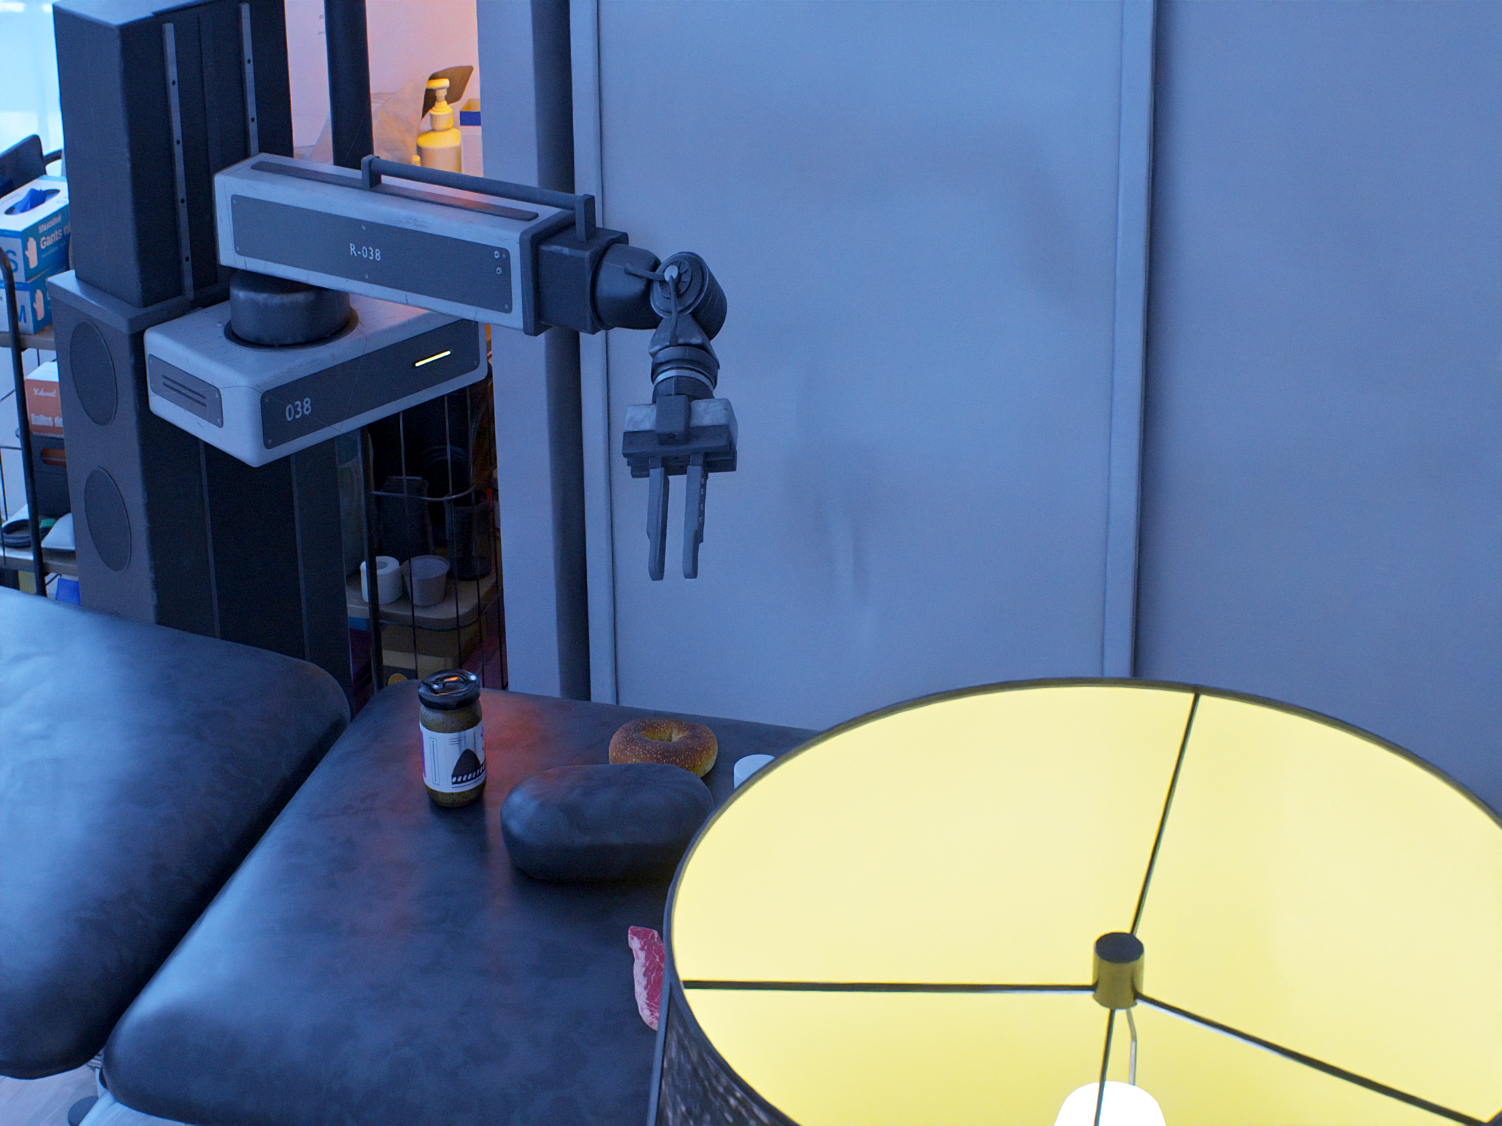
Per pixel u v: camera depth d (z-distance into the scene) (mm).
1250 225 3170
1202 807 1242
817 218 3318
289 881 2390
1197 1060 1307
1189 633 3365
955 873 1264
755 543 3493
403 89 3763
